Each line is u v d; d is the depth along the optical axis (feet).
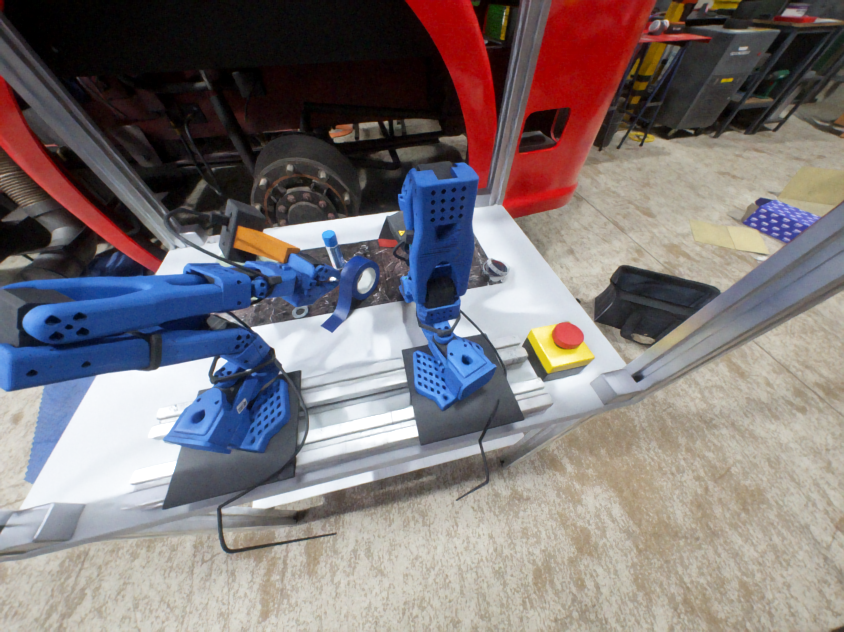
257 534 2.884
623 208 6.811
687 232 6.149
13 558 0.976
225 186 7.796
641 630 2.430
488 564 2.715
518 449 2.712
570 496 3.061
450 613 2.509
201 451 1.026
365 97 4.569
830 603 2.520
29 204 3.724
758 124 9.601
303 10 2.673
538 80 2.831
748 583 2.609
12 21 2.267
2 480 3.227
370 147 5.050
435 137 5.170
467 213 0.726
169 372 1.403
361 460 1.135
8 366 0.468
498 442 2.723
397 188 7.599
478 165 3.338
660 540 2.814
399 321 1.593
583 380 1.348
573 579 2.640
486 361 0.998
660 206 6.848
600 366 1.395
